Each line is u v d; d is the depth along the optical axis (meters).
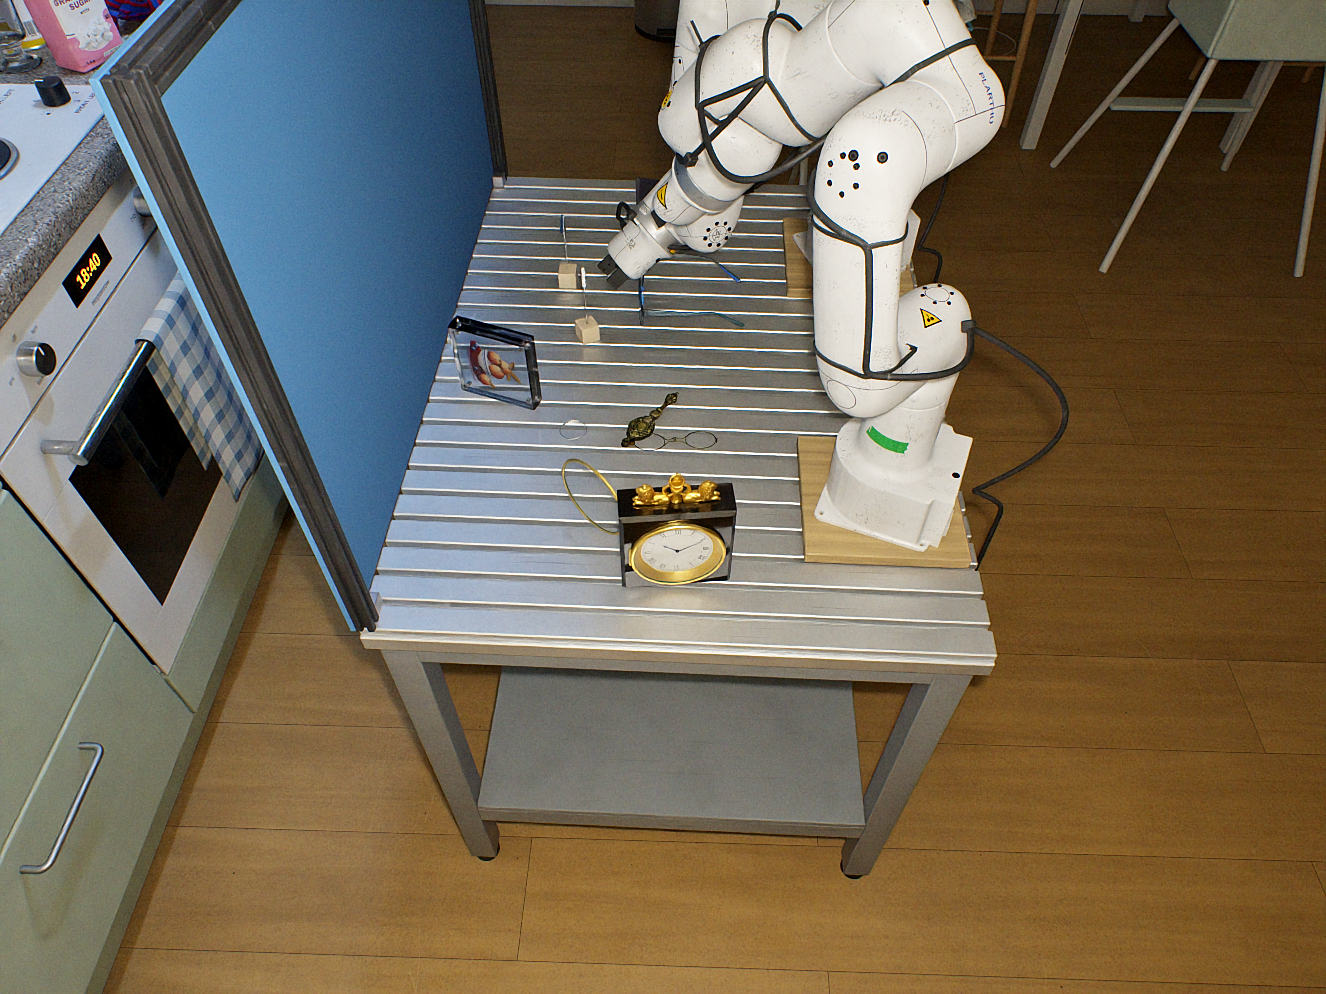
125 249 1.280
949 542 1.013
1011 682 1.725
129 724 1.323
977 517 1.984
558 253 1.387
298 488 0.782
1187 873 1.500
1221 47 2.202
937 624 0.970
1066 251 2.619
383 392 1.011
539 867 1.502
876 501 0.979
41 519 1.125
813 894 1.476
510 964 1.407
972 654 0.941
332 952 1.417
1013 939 1.434
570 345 1.256
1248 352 2.339
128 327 1.292
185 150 0.604
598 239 1.411
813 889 1.481
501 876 1.492
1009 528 1.964
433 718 1.121
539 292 1.334
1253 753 1.635
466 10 1.298
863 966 1.408
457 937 1.432
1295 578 1.883
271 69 0.720
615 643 0.956
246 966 1.404
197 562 1.494
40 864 1.143
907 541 1.004
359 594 0.904
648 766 1.370
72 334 1.173
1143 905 1.467
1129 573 1.889
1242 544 1.939
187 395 1.332
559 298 1.317
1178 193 2.818
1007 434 2.146
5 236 1.077
